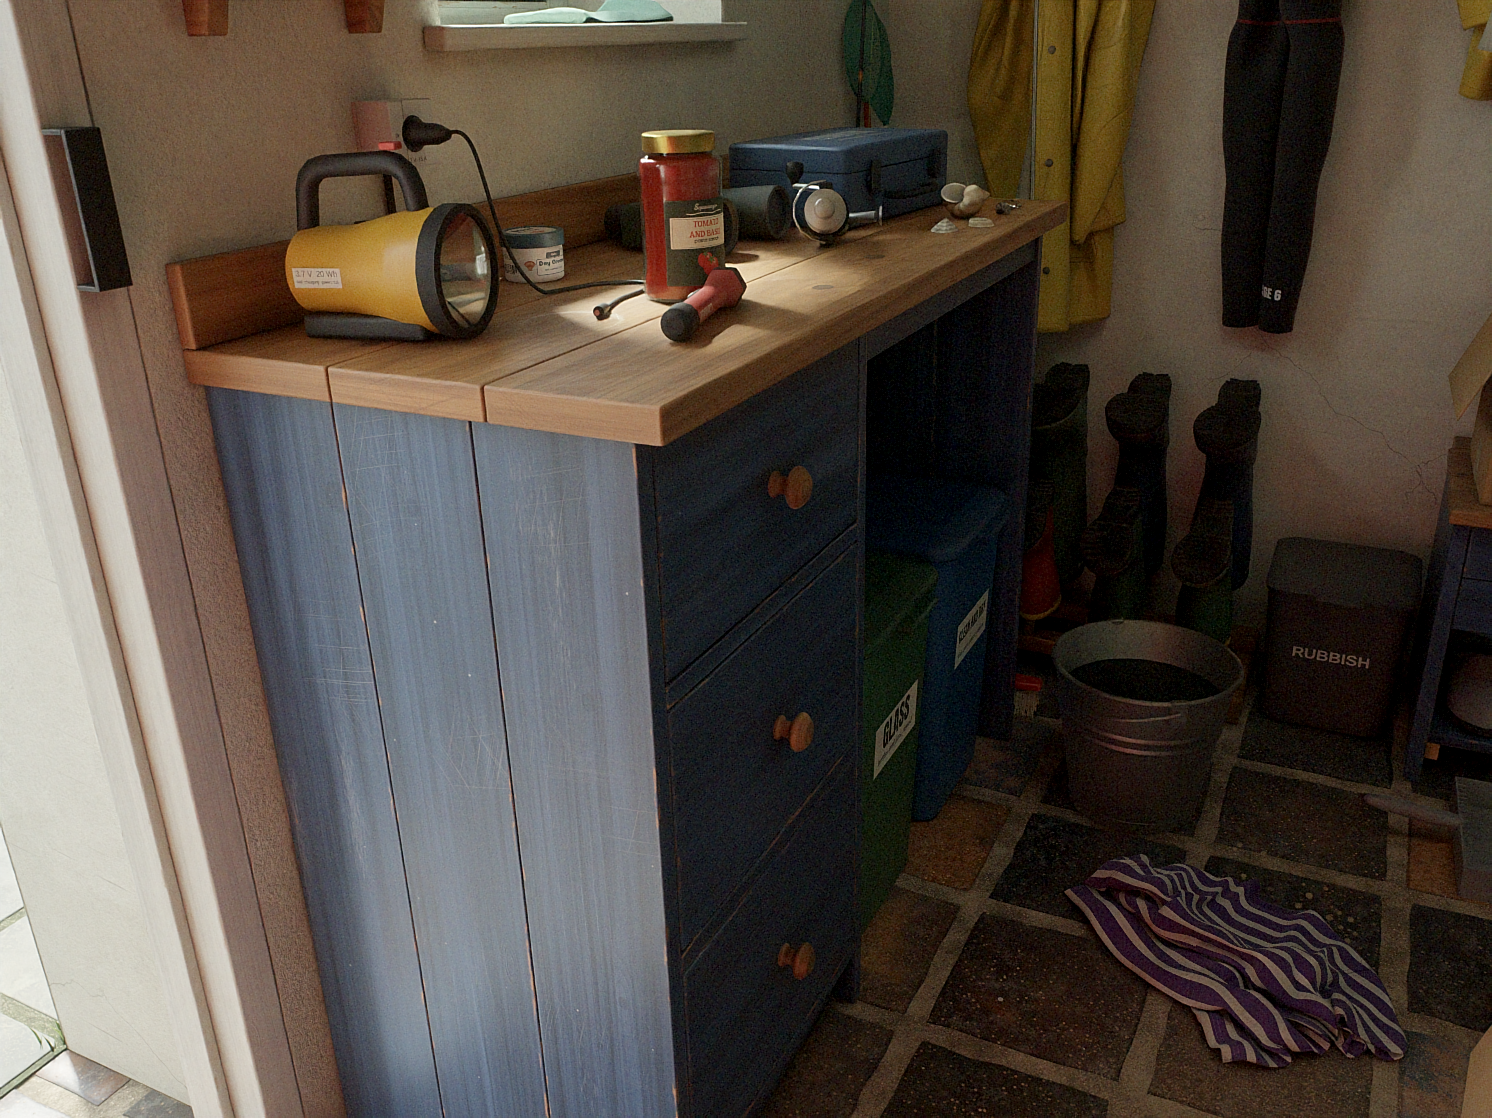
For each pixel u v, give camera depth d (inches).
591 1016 44.59
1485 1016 59.75
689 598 39.23
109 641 42.55
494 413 36.17
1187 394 90.31
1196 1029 59.37
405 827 45.44
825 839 53.91
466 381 36.44
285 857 48.92
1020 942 65.26
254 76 42.14
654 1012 43.03
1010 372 74.39
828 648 50.77
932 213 67.09
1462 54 76.05
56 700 49.41
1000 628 80.67
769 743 46.76
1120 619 78.18
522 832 42.76
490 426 37.05
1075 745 73.84
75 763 50.44
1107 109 81.37
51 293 38.12
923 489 75.22
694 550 39.05
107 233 37.14
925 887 69.74
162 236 39.92
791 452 44.55
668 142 44.17
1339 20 74.64
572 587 37.86
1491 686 78.01
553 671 39.44
